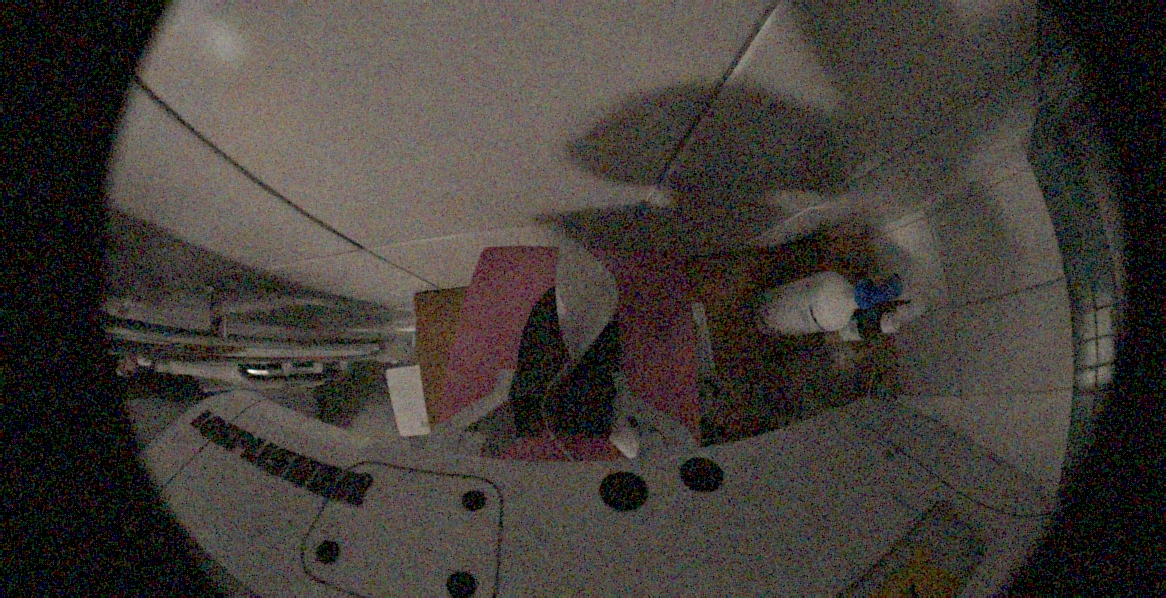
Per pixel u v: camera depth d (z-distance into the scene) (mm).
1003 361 184
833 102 93
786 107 98
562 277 94
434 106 70
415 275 231
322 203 91
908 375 402
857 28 53
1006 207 183
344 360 291
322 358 241
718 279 372
